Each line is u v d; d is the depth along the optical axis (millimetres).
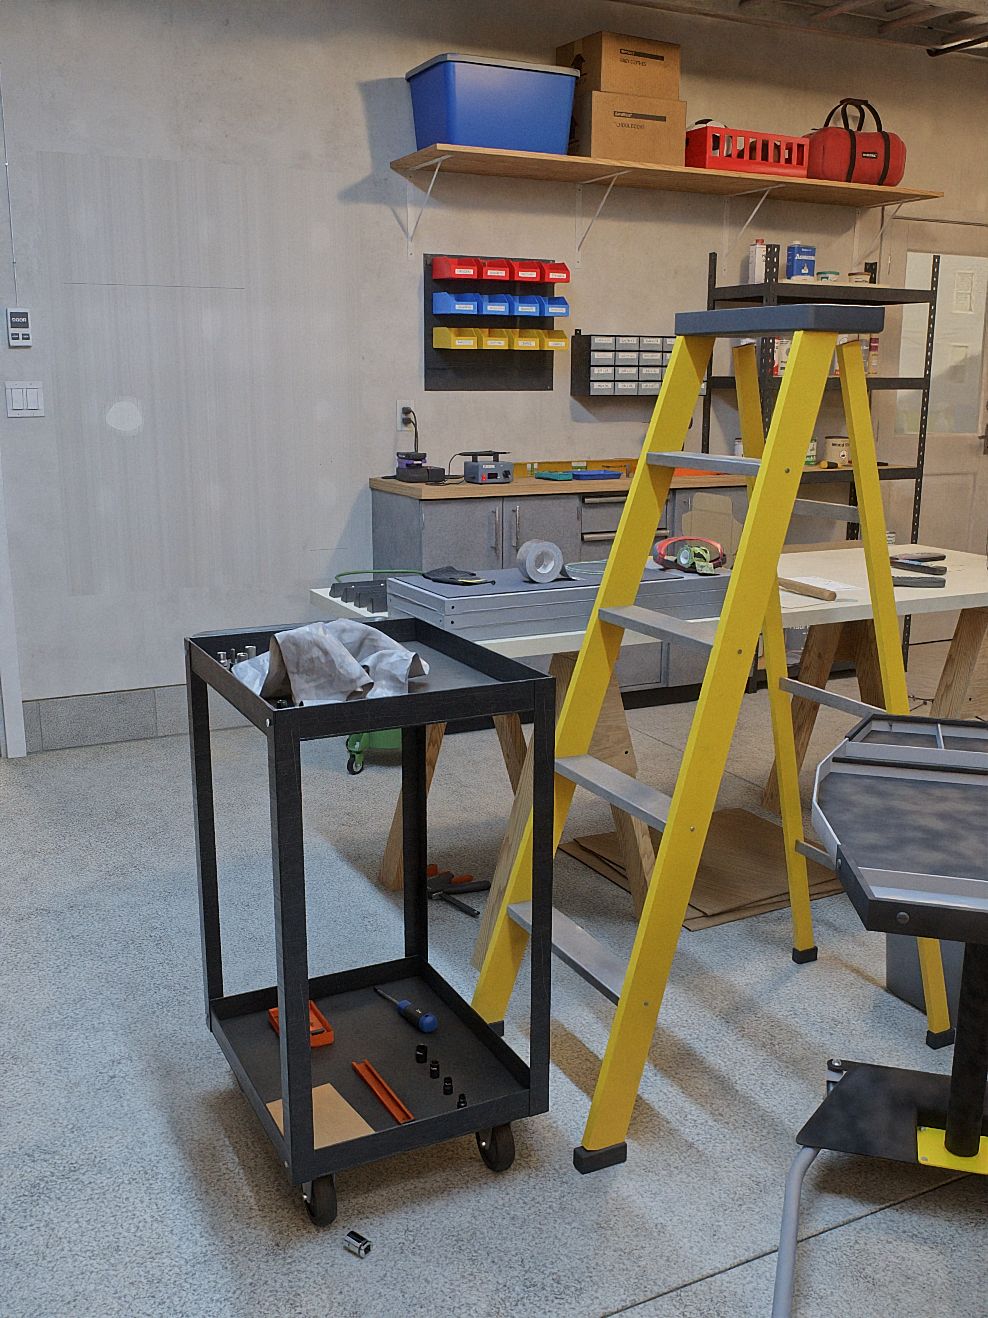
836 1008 2593
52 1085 2300
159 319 4193
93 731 4384
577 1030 2504
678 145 4549
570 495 4510
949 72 5475
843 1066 2211
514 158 4241
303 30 4204
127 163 4044
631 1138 2148
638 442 5149
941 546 6062
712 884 3169
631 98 4432
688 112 4932
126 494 4265
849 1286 1795
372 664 1880
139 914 3034
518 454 4911
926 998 2418
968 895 1388
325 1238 1894
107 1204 1969
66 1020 2533
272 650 1811
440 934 2934
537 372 4868
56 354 4070
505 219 4678
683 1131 2168
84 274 4057
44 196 3954
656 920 2035
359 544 4688
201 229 4192
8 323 3968
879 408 5697
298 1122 1799
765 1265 1838
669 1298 1772
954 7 3945
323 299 4431
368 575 4731
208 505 4400
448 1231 1911
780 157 4746
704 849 3402
